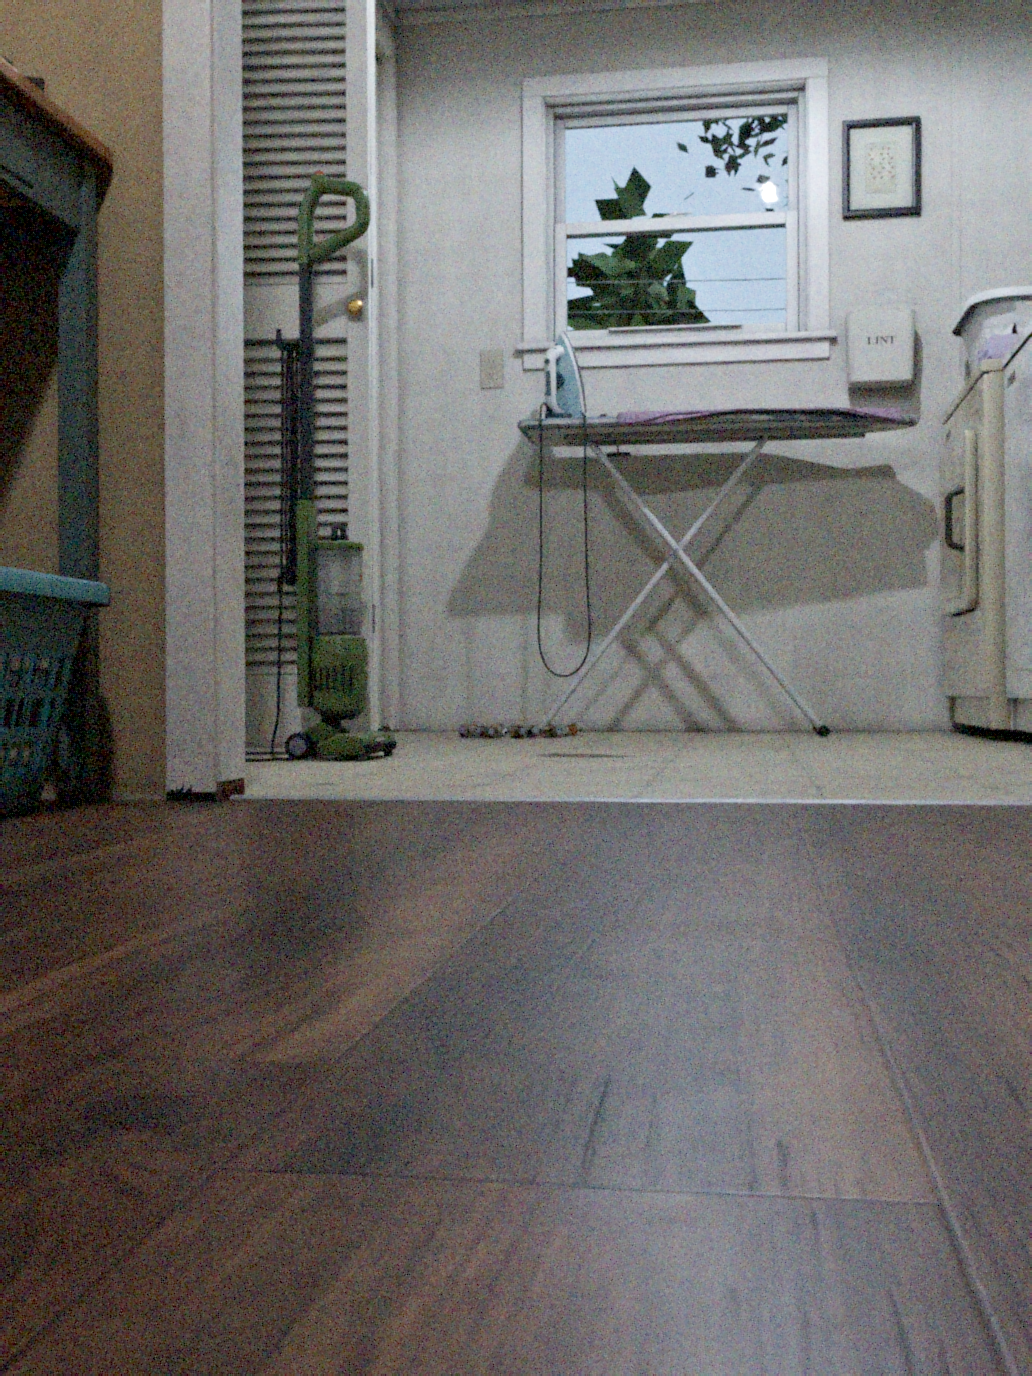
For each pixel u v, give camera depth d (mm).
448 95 4537
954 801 1721
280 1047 569
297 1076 526
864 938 808
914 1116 475
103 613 1845
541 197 4479
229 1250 364
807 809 1648
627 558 4447
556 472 4481
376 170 4424
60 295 1791
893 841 1308
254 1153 440
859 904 933
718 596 4153
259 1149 444
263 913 906
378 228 4444
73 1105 492
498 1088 509
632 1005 641
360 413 3066
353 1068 537
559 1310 328
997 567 3551
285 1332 318
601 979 698
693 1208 392
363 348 3066
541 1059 549
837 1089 507
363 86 3068
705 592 4410
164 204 1819
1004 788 1969
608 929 841
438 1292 338
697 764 2601
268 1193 405
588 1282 344
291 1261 357
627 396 4449
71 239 1789
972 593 3672
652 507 4436
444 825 1476
